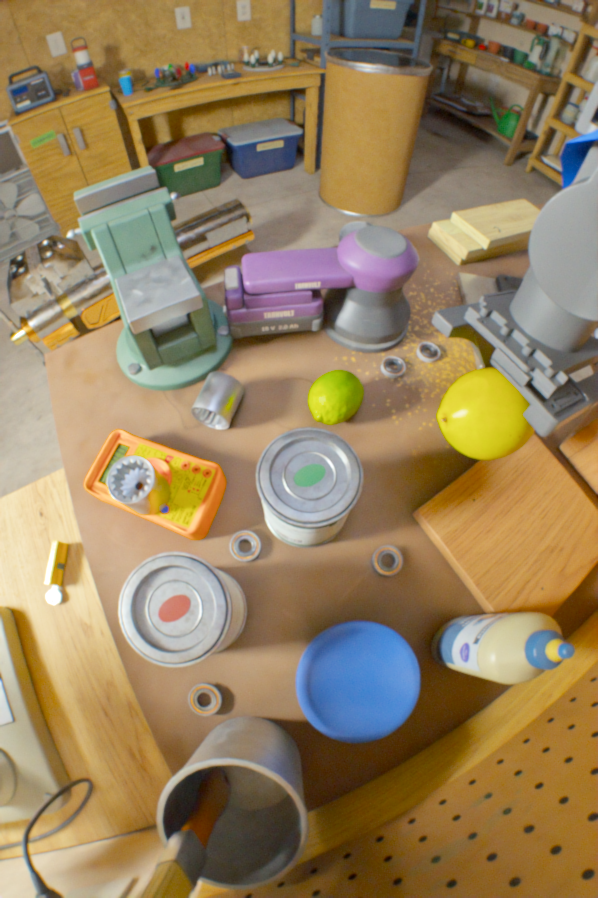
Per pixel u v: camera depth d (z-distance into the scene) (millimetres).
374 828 191
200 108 2045
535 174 2644
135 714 434
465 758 231
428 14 2657
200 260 1547
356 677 277
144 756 407
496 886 98
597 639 274
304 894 145
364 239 388
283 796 261
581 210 107
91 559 363
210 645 242
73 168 1696
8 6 1001
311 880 157
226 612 256
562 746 172
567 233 116
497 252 584
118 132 1653
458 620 314
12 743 369
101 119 1545
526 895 85
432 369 473
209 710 295
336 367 473
